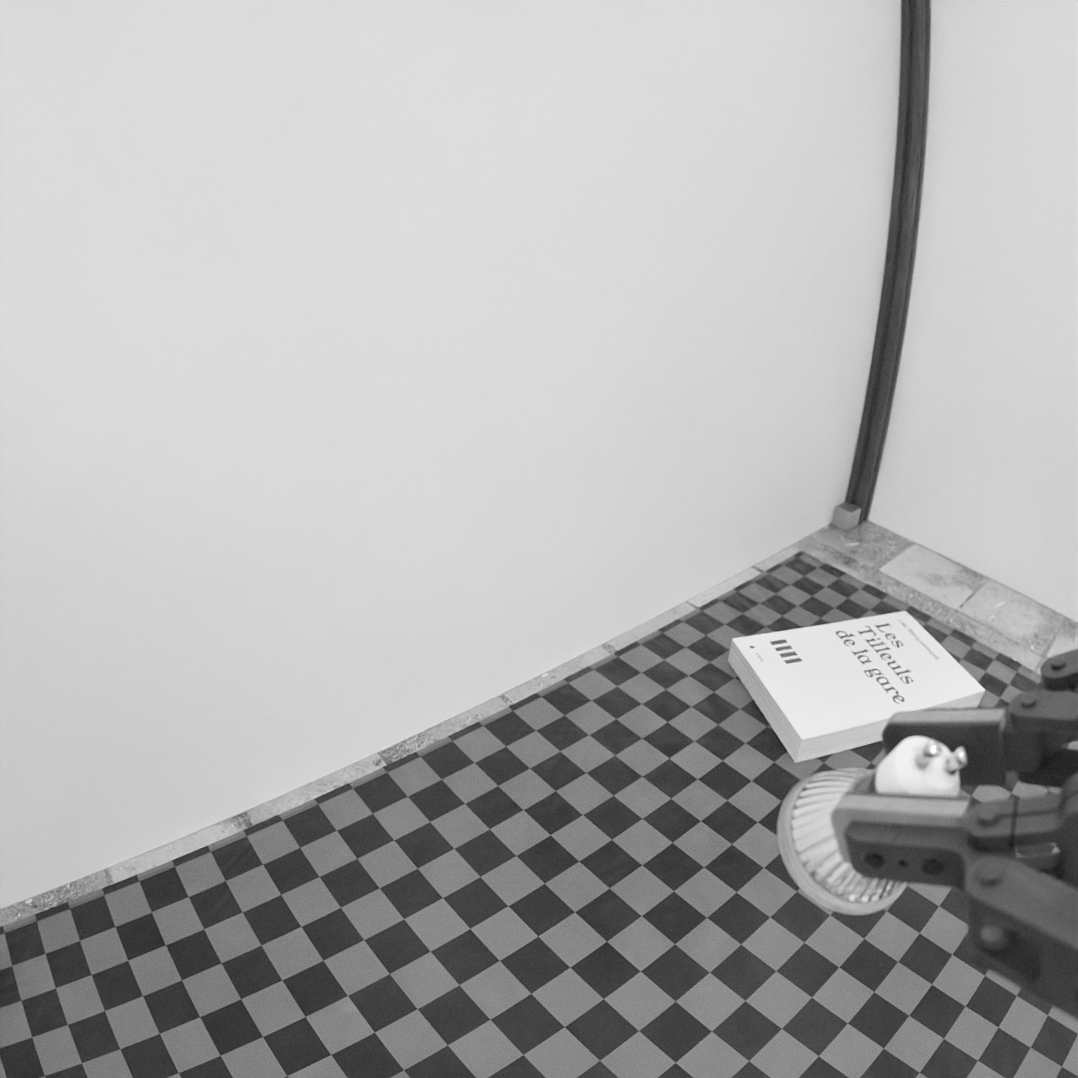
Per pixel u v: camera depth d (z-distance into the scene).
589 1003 0.365
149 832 0.426
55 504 0.316
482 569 0.545
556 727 0.583
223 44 0.271
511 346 0.479
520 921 0.418
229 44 0.273
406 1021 0.347
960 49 0.601
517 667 0.617
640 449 0.609
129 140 0.266
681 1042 0.340
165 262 0.308
